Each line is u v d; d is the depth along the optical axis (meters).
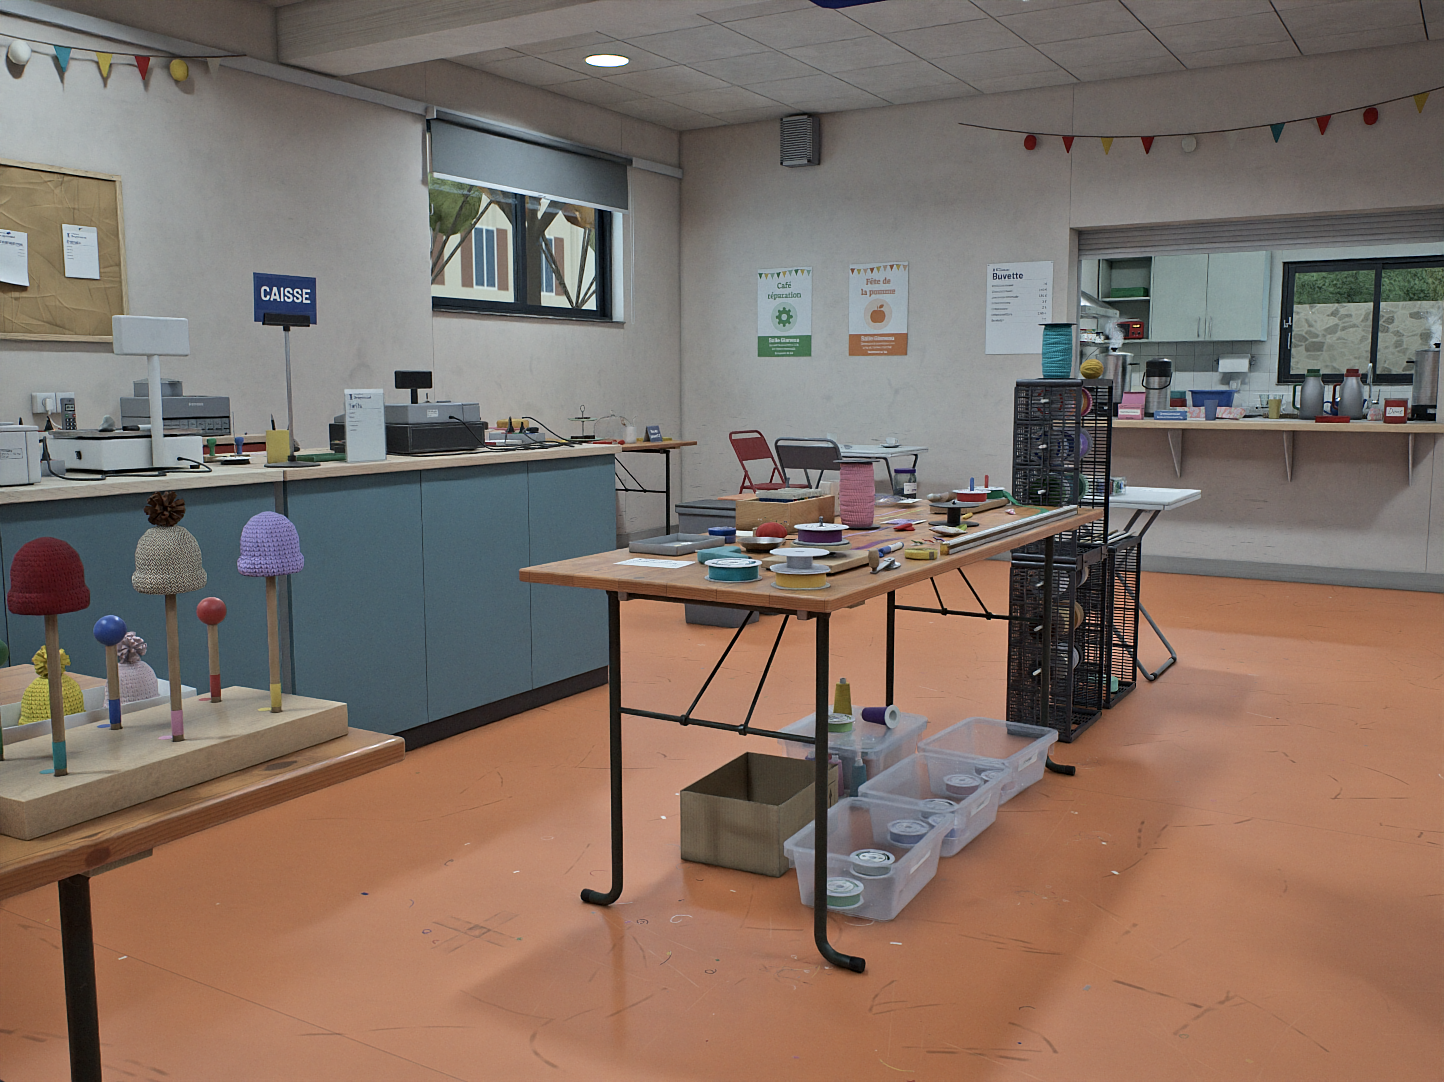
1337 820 3.298
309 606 3.522
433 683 3.959
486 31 5.507
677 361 9.130
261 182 5.999
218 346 5.852
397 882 2.896
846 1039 2.203
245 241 5.943
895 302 8.267
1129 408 7.356
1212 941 2.587
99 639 1.231
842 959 2.462
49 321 5.150
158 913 2.728
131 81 5.406
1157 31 6.433
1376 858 3.036
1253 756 3.861
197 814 1.131
